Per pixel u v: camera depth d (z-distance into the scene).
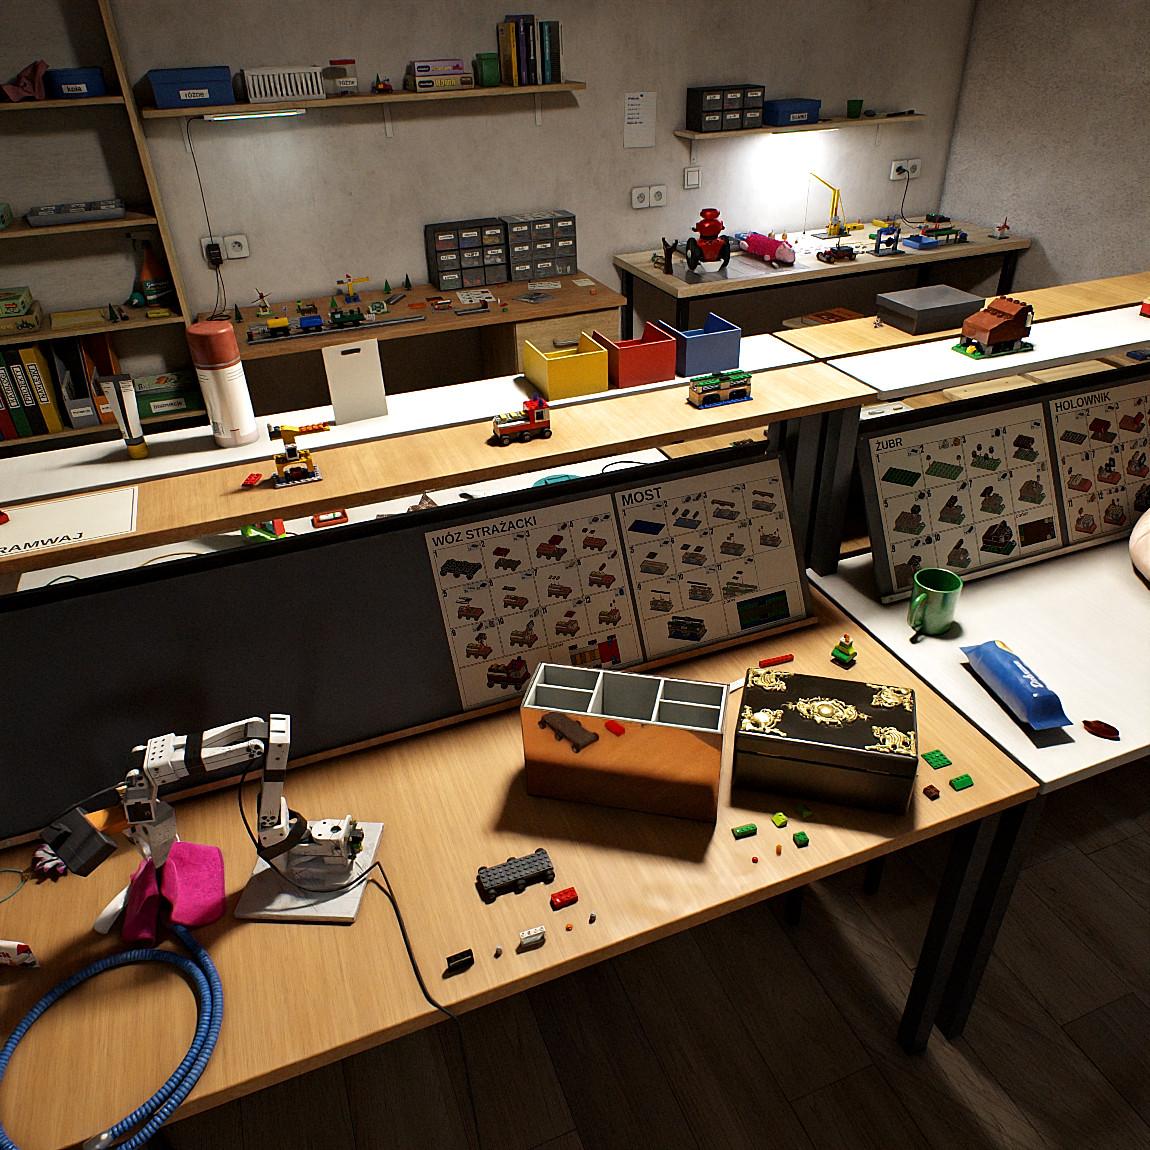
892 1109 1.643
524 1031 1.789
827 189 4.318
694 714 1.237
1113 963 1.875
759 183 4.173
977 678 1.523
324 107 3.375
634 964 1.906
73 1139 0.939
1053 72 3.835
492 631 1.477
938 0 4.052
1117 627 1.631
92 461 1.322
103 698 1.302
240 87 3.247
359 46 3.319
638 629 1.558
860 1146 1.592
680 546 1.576
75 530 1.144
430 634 1.446
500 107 3.601
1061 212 3.949
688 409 1.421
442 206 3.707
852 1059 1.722
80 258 3.304
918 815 1.274
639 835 1.258
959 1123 1.619
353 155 3.492
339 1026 1.035
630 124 3.822
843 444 1.648
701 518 1.586
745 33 3.811
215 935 1.142
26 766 1.275
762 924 1.979
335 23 3.257
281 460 1.229
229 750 1.053
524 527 1.487
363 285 3.747
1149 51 3.438
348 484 1.232
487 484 2.197
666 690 1.287
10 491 1.246
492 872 1.193
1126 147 3.608
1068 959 1.885
